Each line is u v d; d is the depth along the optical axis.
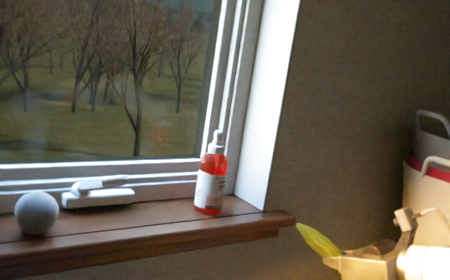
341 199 1.098
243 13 0.951
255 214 0.946
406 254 0.825
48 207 0.713
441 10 1.125
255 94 0.983
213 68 0.981
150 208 0.898
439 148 0.984
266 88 0.956
